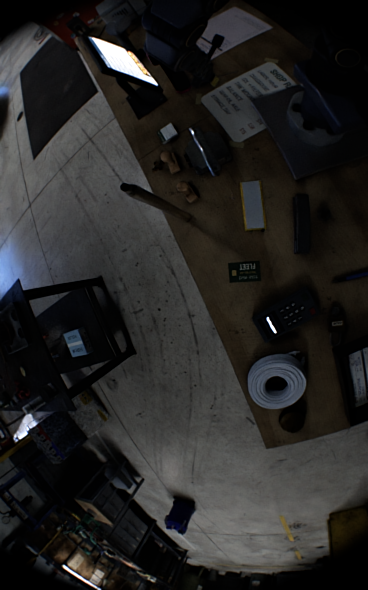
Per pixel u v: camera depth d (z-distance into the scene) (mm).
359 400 475
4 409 1736
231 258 567
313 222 471
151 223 1656
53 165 1966
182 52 164
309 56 347
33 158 2085
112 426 2292
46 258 2196
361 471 1272
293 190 475
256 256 542
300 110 367
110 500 2200
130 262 1784
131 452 2281
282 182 481
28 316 1122
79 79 1663
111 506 2180
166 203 430
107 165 1714
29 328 1141
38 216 2161
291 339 541
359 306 457
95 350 1842
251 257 548
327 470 1412
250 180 510
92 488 2283
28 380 1290
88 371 2237
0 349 1410
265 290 548
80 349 1792
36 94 1951
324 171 433
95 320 1774
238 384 1617
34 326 1113
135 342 1908
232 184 529
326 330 501
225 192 540
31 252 2300
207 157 505
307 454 1474
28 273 2386
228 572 2343
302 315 494
